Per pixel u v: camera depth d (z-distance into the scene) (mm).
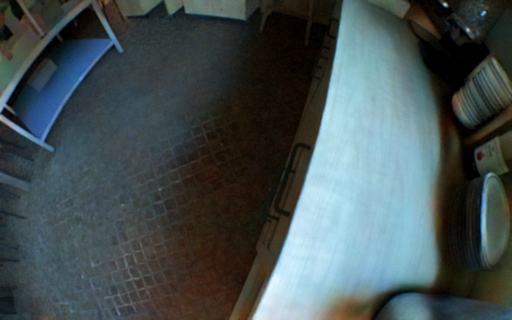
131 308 893
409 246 243
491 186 179
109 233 1052
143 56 1574
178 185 1178
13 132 1308
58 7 739
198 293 968
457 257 203
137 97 1400
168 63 1525
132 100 1393
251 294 671
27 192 1084
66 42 1490
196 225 1103
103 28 1854
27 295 725
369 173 284
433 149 305
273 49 1593
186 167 1217
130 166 1210
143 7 1637
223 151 1258
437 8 331
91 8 2069
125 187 1160
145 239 1058
